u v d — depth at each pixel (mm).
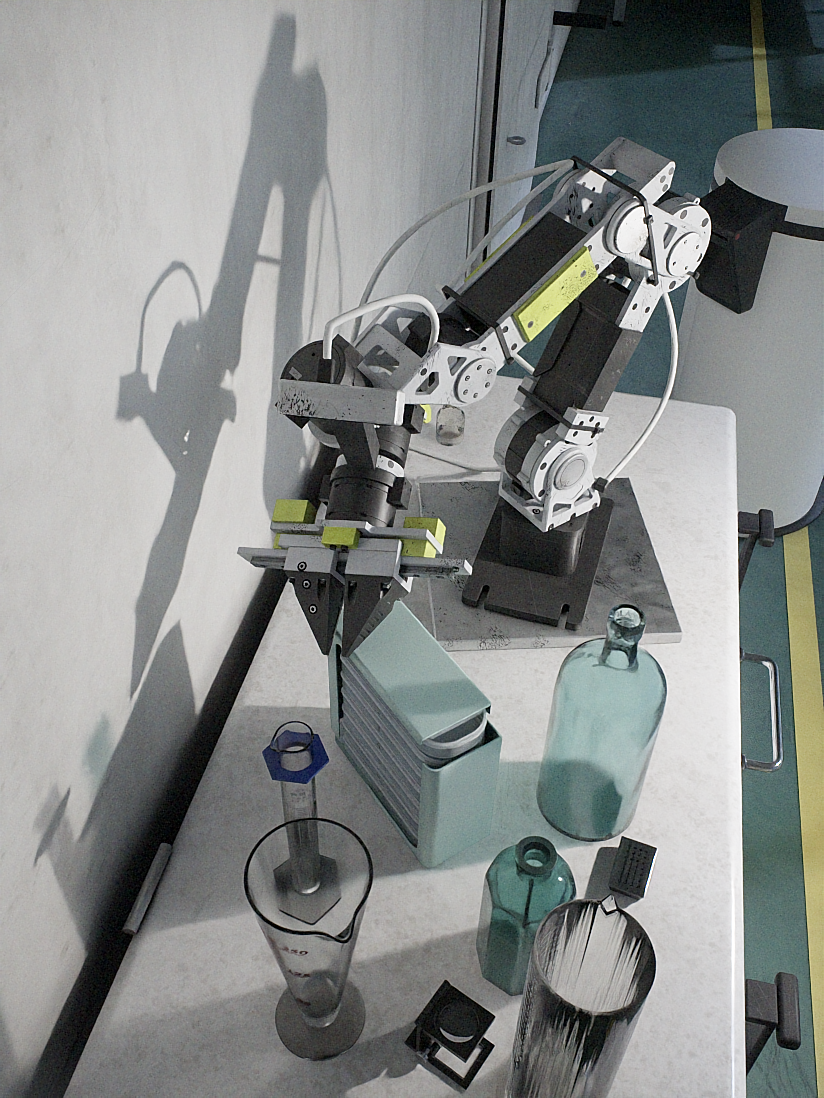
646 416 1397
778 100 3926
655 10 4703
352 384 830
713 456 1337
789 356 1850
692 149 3574
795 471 2031
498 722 1021
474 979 835
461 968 841
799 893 1561
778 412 1929
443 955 848
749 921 1527
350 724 945
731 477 1310
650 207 891
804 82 4073
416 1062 787
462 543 1184
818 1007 1436
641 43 4368
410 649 867
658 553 1202
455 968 841
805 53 4321
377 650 865
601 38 4404
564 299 897
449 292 906
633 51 4293
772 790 1693
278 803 949
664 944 859
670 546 1211
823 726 1788
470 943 856
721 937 865
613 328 972
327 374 775
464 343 875
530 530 1102
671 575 1176
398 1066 785
